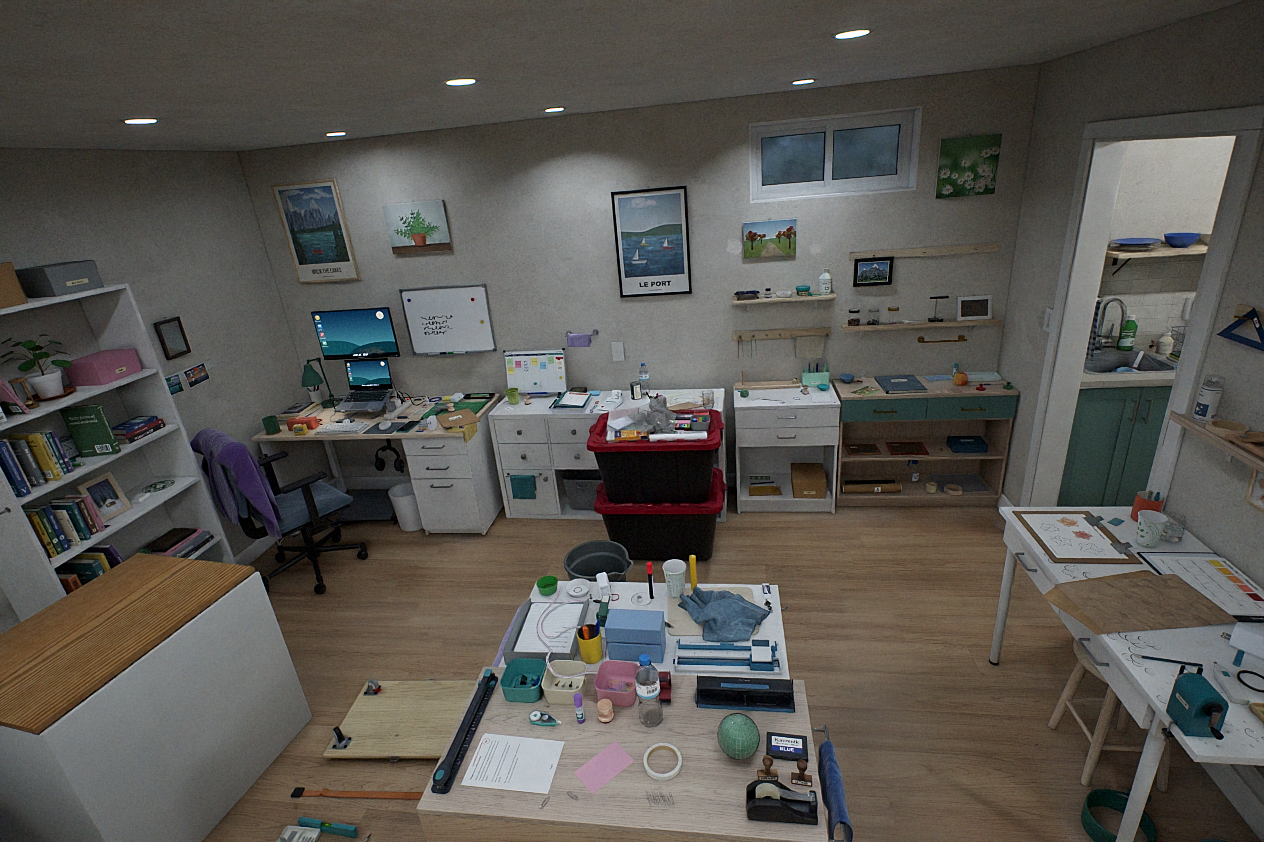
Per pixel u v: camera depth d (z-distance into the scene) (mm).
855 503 3873
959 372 3580
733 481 4233
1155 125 2279
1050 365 3072
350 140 3743
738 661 1762
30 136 2364
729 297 3777
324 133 3278
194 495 3236
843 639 2836
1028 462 3326
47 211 2777
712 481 3551
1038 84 3145
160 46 1254
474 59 1686
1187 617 1790
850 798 2140
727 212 3593
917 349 3735
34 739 1746
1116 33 2330
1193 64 2109
